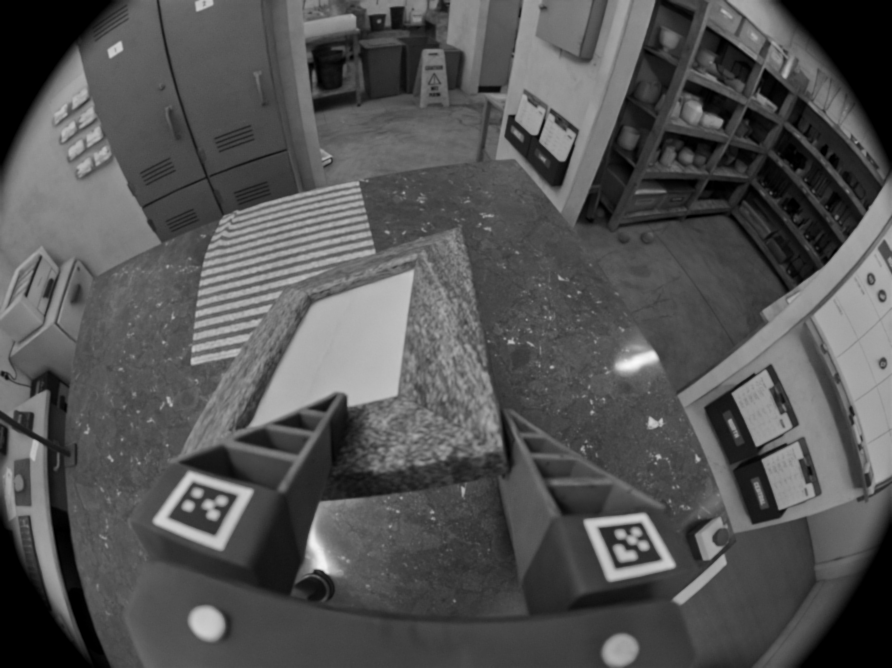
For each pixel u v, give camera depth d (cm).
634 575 5.5
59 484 62.8
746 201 243.7
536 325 77.2
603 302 82.0
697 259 225.4
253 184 105.5
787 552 116.2
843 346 48.7
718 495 58.9
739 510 93.9
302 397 17.6
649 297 200.0
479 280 82.1
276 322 24.1
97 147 79.8
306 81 113.0
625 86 103.2
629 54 89.1
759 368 82.4
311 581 44.6
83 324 68.2
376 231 88.1
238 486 6.7
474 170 104.6
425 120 287.8
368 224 88.7
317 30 212.3
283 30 88.8
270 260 81.3
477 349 14.5
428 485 11.4
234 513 5.9
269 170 104.0
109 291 74.6
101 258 125.2
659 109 149.8
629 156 186.4
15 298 70.2
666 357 179.3
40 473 52.9
